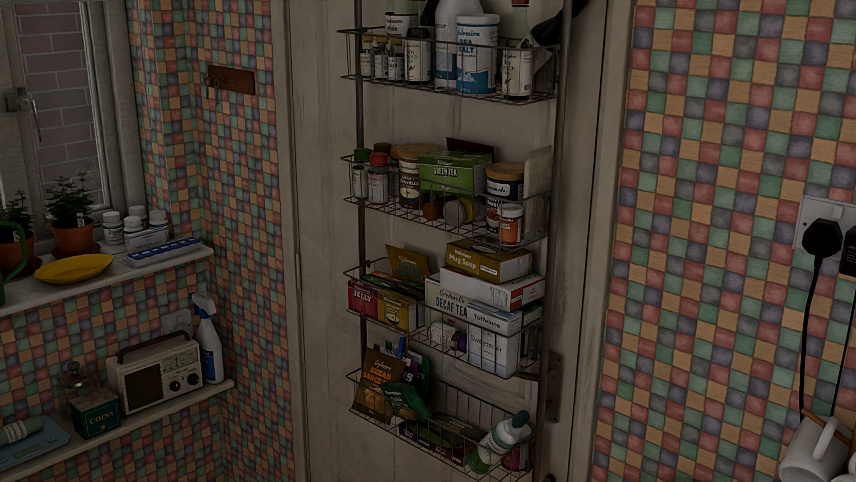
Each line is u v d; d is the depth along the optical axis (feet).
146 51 7.089
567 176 4.714
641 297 4.565
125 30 7.191
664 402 4.628
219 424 8.485
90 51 7.130
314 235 6.539
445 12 4.600
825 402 3.978
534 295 4.945
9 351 6.619
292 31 6.109
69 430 6.773
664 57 4.124
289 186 6.544
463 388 5.767
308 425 7.296
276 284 7.091
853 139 3.600
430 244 5.642
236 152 7.021
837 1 3.508
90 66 7.166
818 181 3.749
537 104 4.759
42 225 7.142
